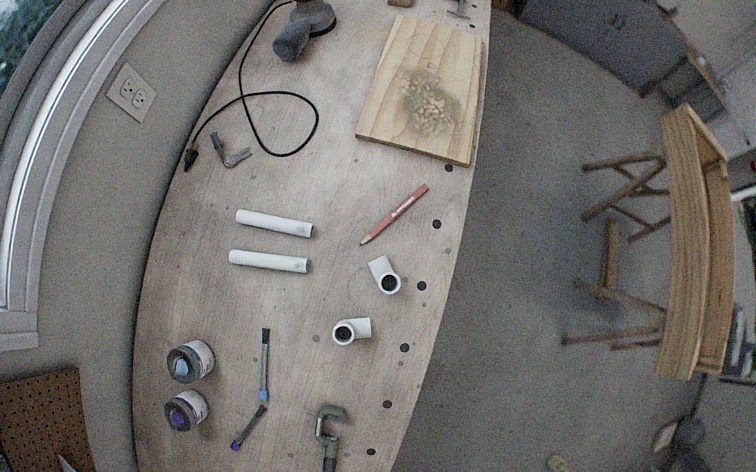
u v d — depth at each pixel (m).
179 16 0.346
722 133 1.163
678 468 1.029
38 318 0.197
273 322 0.485
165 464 0.407
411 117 0.536
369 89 0.563
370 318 0.496
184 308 0.477
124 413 0.409
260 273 0.497
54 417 0.171
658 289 1.477
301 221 0.499
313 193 0.524
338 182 0.529
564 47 1.755
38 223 0.191
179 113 0.487
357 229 0.518
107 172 0.337
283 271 0.500
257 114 0.544
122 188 0.387
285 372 0.472
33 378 0.151
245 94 0.550
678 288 0.671
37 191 0.183
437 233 0.524
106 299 0.381
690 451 1.000
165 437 0.423
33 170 0.167
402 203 0.521
